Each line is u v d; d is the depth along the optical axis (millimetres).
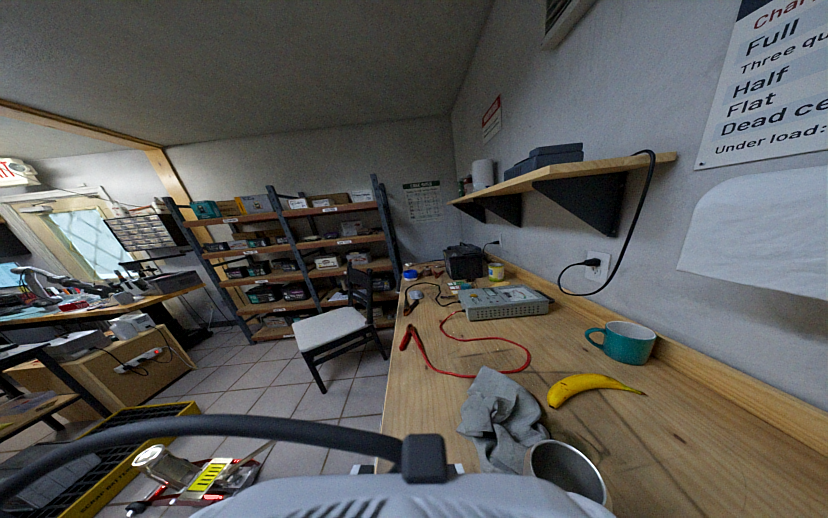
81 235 2110
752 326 333
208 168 1900
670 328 448
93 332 1288
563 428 346
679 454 296
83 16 751
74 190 1921
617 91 464
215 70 1059
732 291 348
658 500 255
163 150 1838
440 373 493
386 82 1296
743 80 296
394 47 1036
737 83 301
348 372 1526
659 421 341
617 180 482
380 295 1908
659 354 460
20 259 2149
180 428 57
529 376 458
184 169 1897
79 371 1197
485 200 935
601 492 194
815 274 201
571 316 672
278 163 1903
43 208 1957
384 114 1692
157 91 1162
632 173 465
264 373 1613
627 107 451
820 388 283
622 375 435
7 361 999
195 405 1273
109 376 1287
